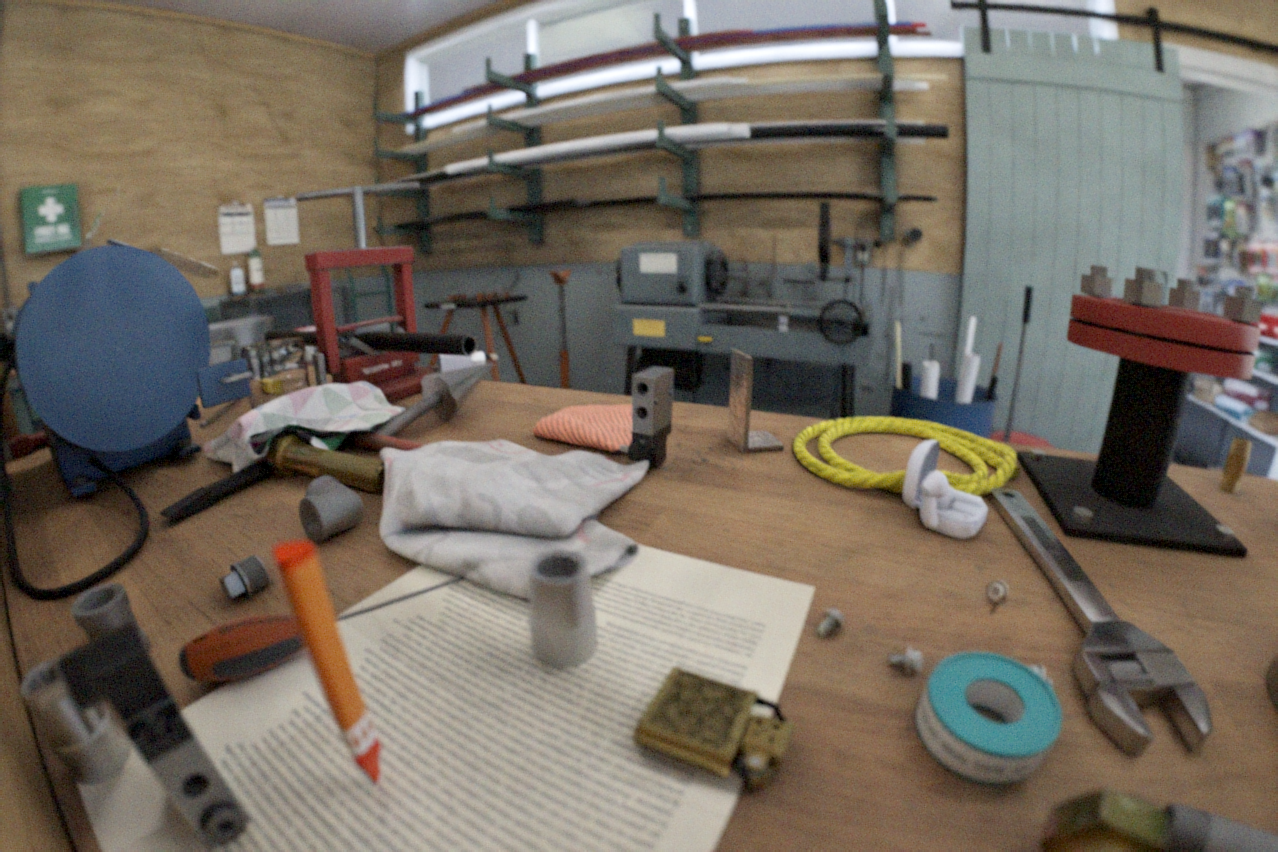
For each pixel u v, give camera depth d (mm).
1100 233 1476
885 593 248
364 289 3328
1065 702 154
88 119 1570
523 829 137
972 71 1535
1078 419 1701
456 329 3270
